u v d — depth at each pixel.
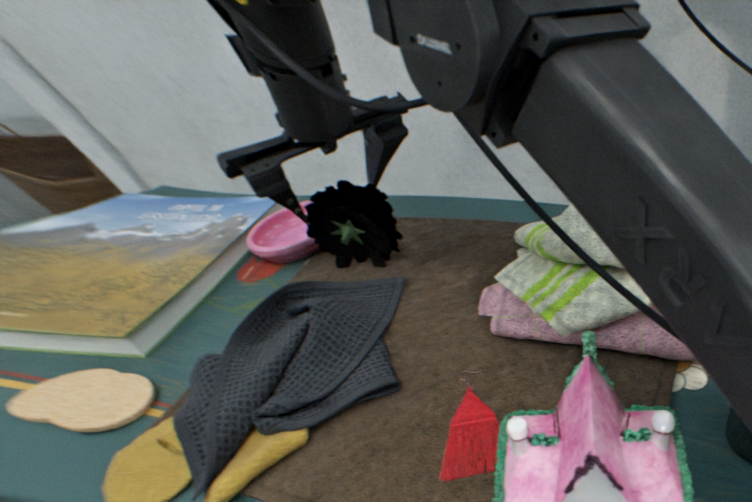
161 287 0.423
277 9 0.258
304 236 0.524
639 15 0.168
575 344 0.419
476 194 0.674
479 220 0.552
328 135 0.340
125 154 0.690
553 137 0.171
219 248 0.476
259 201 0.554
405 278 0.474
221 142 0.642
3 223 1.161
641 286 0.193
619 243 0.186
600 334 0.405
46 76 0.626
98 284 0.419
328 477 0.325
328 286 0.447
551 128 0.169
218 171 0.682
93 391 0.344
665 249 0.174
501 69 0.155
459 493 0.328
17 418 0.338
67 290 0.409
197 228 0.505
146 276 0.434
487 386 0.388
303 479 0.322
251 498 0.311
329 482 0.323
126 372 0.378
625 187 0.167
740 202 0.169
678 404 0.396
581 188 0.180
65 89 0.633
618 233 0.181
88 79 0.614
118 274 0.433
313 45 0.282
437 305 0.448
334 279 0.472
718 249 0.162
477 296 0.459
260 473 0.317
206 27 0.529
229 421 0.312
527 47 0.147
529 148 0.182
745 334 0.175
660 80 0.168
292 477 0.322
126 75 0.596
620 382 0.400
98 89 0.621
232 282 0.476
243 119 0.608
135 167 0.705
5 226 0.519
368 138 0.401
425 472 0.335
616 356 0.418
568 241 0.348
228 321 0.432
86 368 0.378
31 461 0.314
